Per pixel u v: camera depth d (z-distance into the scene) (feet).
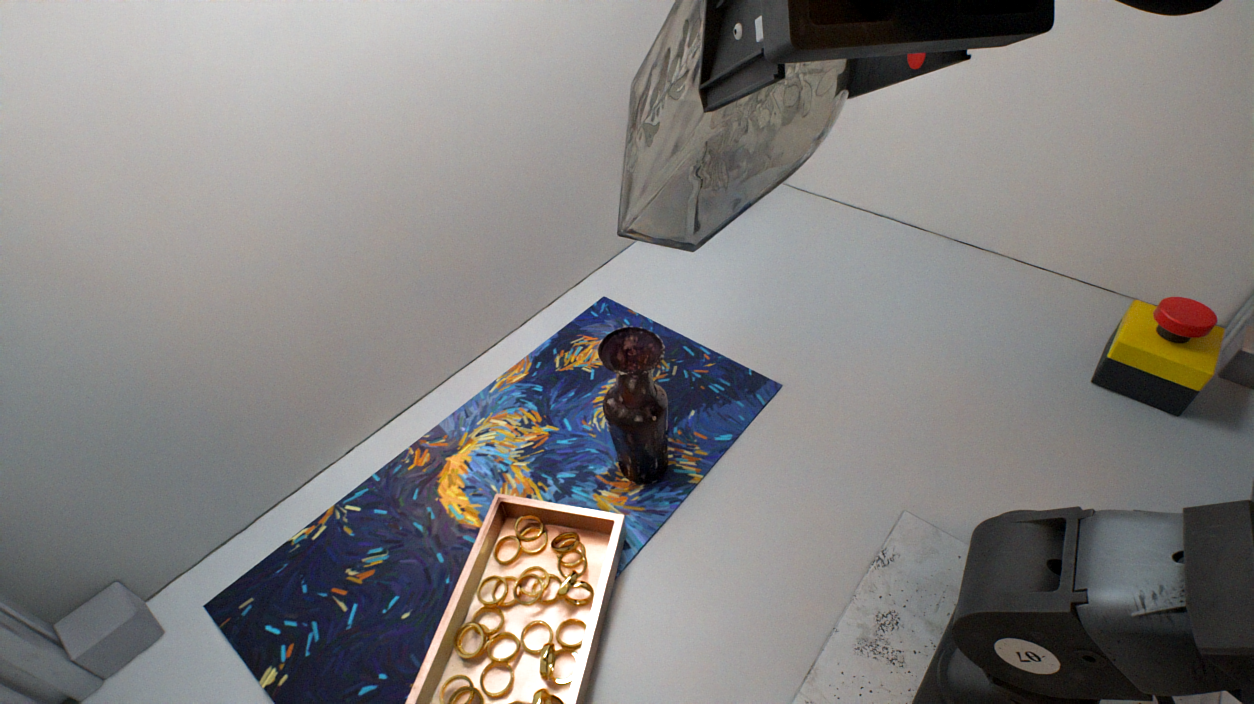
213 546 1.608
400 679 1.361
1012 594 0.941
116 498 1.373
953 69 2.115
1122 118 1.899
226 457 1.535
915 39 0.681
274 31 1.239
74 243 1.133
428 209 1.693
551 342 2.107
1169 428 1.759
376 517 1.652
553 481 1.709
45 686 1.318
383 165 1.538
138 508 1.419
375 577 1.532
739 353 2.045
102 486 1.341
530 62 1.754
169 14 1.104
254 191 1.333
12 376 1.143
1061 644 0.911
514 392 1.951
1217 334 1.766
